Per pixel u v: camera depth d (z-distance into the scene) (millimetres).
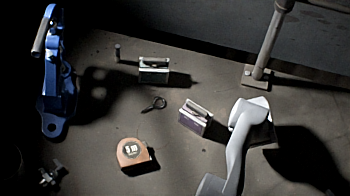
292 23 1909
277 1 1581
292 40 1987
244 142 1426
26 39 1966
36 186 1814
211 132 1897
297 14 1864
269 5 1857
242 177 1374
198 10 1961
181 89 1937
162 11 2009
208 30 2045
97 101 1910
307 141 1903
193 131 1889
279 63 2398
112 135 1877
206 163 1864
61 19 1695
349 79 2383
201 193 1357
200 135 1883
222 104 1928
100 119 1892
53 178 1802
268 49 1781
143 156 1823
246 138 1441
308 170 1873
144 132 1886
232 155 1391
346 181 1867
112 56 1962
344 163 1886
